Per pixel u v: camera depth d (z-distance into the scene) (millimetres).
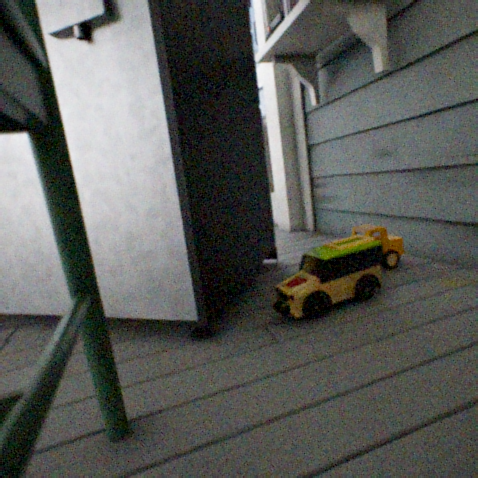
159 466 343
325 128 1325
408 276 800
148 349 601
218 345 584
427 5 808
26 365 599
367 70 1036
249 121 865
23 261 683
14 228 672
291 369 487
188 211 499
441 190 854
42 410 158
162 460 351
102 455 367
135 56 505
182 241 544
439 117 827
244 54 865
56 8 511
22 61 238
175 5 498
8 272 706
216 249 587
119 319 765
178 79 491
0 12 197
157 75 499
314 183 1497
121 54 512
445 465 305
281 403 414
